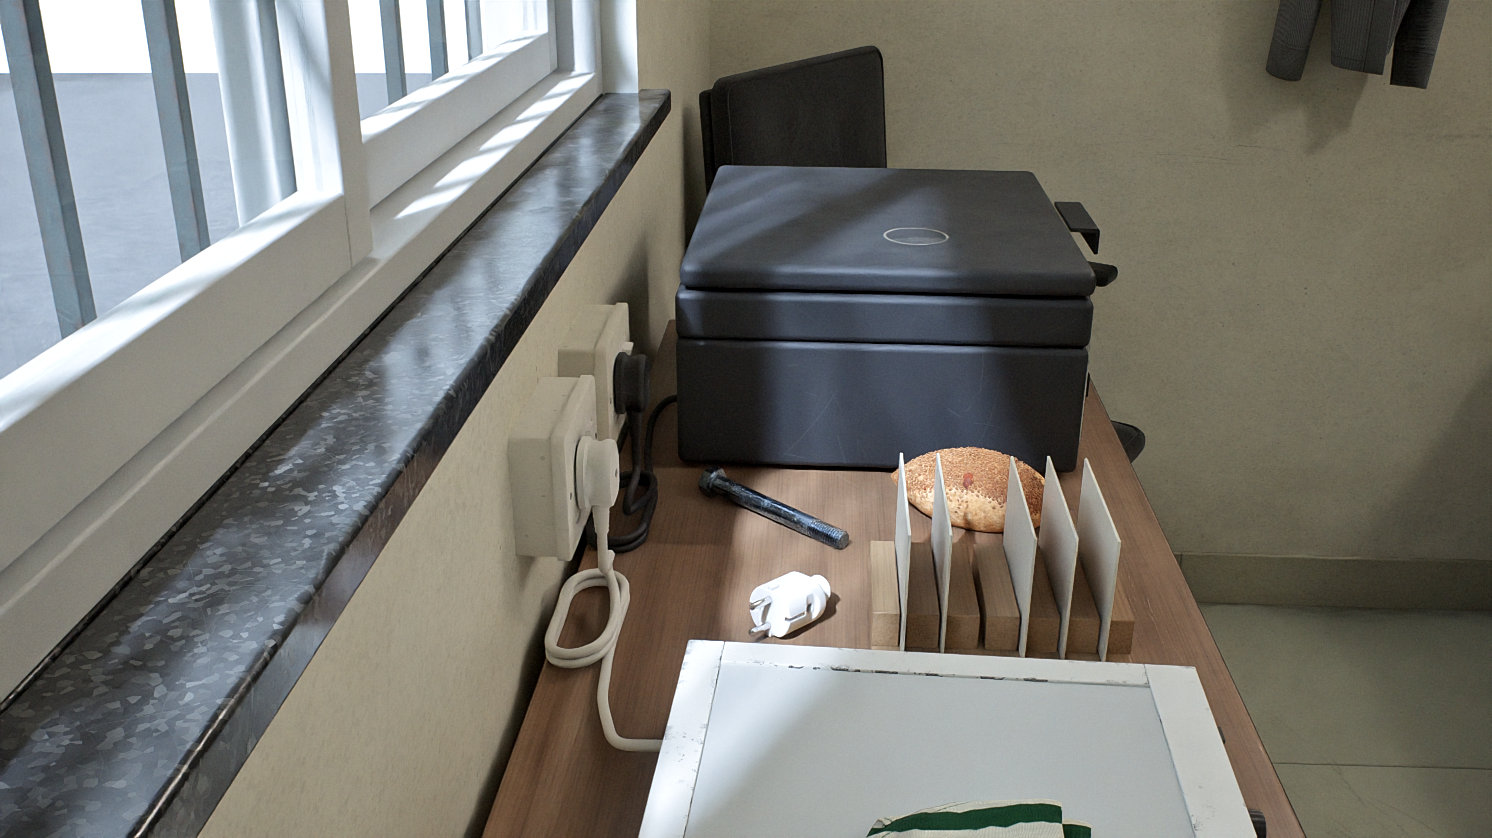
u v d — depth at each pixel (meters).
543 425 0.839
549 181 0.967
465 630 0.734
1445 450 2.269
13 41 0.521
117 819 0.326
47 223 0.550
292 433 0.546
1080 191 2.136
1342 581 2.369
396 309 0.695
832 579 0.979
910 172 1.391
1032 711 0.742
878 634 0.878
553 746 0.794
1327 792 1.911
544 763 0.779
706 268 1.079
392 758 0.611
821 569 0.993
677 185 1.697
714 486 1.092
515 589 0.854
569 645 0.896
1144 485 2.331
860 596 0.957
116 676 0.383
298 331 0.587
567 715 0.823
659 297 1.548
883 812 0.663
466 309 0.695
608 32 1.306
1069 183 2.132
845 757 0.704
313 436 0.543
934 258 1.095
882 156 2.042
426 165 0.880
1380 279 2.159
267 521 0.474
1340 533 2.343
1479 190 2.092
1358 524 2.334
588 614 0.933
